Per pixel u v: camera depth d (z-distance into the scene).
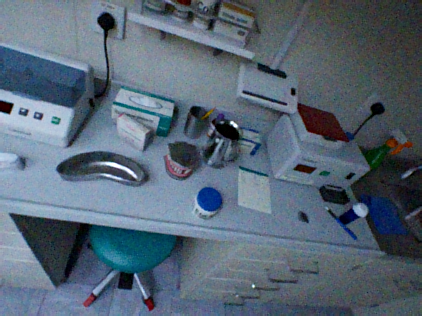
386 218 0.828
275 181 0.784
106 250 0.841
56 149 0.607
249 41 0.652
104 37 0.639
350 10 0.622
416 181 1.079
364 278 0.924
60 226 0.901
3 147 0.565
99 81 0.754
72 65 0.606
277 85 0.726
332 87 0.798
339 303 1.316
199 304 1.279
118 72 0.754
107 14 0.606
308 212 0.742
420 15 0.628
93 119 0.710
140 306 1.190
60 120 0.586
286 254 0.707
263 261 0.755
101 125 0.705
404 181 1.045
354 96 0.825
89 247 1.245
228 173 0.741
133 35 0.669
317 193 0.812
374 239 0.757
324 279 0.927
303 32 0.664
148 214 0.574
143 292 1.145
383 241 0.764
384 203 0.852
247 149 0.810
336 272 0.856
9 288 1.074
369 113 0.866
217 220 0.623
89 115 0.715
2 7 0.611
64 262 1.071
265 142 0.879
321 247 0.665
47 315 1.057
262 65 0.726
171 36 0.672
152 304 1.178
